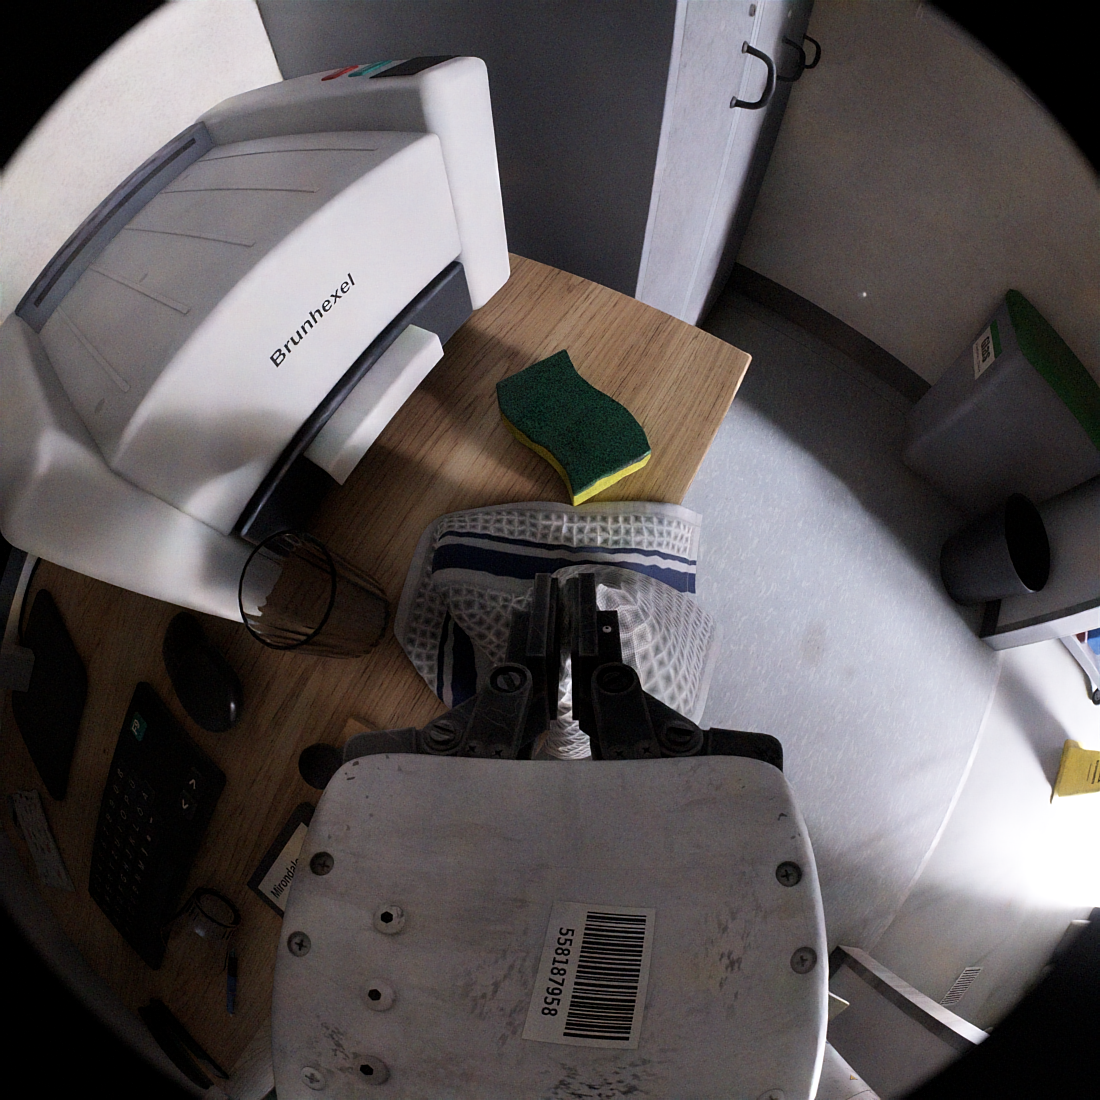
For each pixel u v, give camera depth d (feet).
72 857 0.753
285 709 0.985
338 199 0.615
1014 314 1.876
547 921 0.182
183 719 0.968
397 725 0.978
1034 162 0.901
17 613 1.025
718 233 2.337
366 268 0.789
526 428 1.080
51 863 0.700
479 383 1.219
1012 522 2.839
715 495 3.666
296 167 0.675
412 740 0.356
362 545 1.099
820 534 3.555
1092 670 2.433
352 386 0.953
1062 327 1.800
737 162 1.763
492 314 1.291
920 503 3.617
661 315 1.281
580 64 0.751
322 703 0.991
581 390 1.106
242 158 0.748
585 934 0.173
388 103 0.614
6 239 0.377
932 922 2.328
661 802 0.250
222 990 0.678
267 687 1.000
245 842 0.875
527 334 1.264
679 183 1.228
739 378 1.214
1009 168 1.166
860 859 2.723
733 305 4.262
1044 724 2.818
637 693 0.362
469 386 1.217
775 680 3.240
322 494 1.057
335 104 0.636
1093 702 2.676
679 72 0.710
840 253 3.164
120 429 0.490
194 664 0.893
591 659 0.393
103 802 0.820
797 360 4.062
